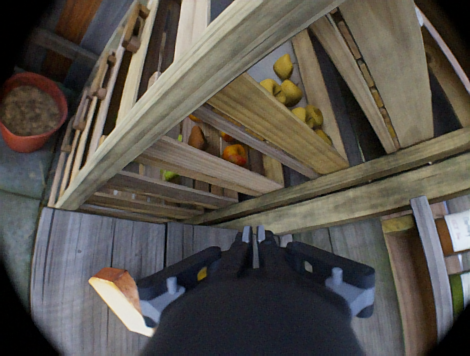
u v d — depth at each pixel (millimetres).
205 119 330
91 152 485
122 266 347
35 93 844
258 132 381
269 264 115
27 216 841
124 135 292
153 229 409
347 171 530
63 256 288
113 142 310
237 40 181
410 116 361
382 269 528
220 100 303
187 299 65
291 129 379
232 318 50
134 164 600
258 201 690
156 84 247
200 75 212
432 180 444
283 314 52
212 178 553
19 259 764
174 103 245
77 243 308
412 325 447
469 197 438
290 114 344
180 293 115
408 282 481
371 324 507
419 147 436
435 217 479
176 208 797
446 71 443
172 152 423
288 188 629
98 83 538
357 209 539
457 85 422
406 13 194
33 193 886
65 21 766
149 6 516
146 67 489
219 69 207
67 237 300
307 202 634
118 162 359
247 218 767
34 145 852
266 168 719
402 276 494
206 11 253
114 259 341
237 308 54
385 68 263
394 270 509
